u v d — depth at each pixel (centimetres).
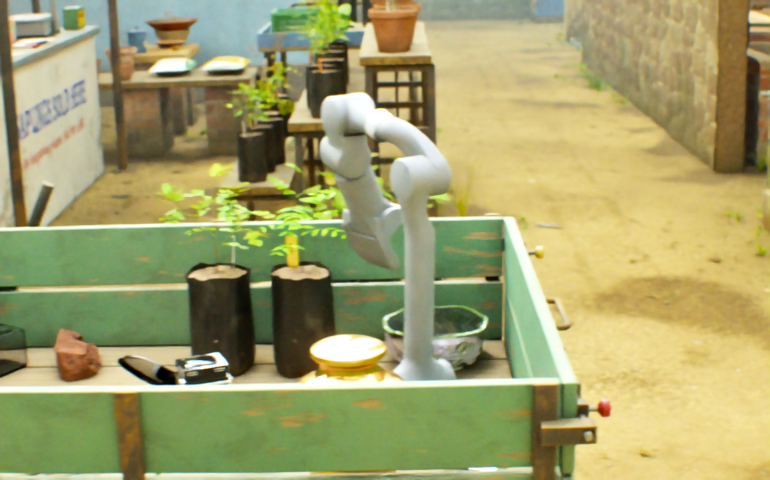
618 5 948.5
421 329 193.1
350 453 162.6
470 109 902.5
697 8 697.3
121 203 636.5
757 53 697.1
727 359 397.8
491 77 1075.5
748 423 347.9
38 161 578.1
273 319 233.5
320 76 494.1
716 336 418.8
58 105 614.6
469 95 969.7
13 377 236.2
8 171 531.9
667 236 548.1
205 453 162.6
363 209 210.4
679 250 525.0
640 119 845.8
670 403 364.7
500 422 161.4
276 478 164.3
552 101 933.8
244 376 235.0
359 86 587.3
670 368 391.6
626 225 569.7
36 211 248.4
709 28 671.5
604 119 851.8
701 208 597.7
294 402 160.7
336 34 539.5
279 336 232.4
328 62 532.2
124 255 246.9
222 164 728.7
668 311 446.9
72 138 641.4
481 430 161.7
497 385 160.0
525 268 211.1
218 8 940.0
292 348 231.4
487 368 236.2
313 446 162.3
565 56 1215.5
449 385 160.1
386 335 234.9
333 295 249.1
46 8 939.5
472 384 160.2
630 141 770.3
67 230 245.5
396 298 249.2
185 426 161.6
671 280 483.6
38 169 578.1
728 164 672.4
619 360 400.3
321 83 494.7
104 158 756.1
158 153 753.7
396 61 485.6
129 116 747.6
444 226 245.2
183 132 822.1
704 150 691.6
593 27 1071.4
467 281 249.3
